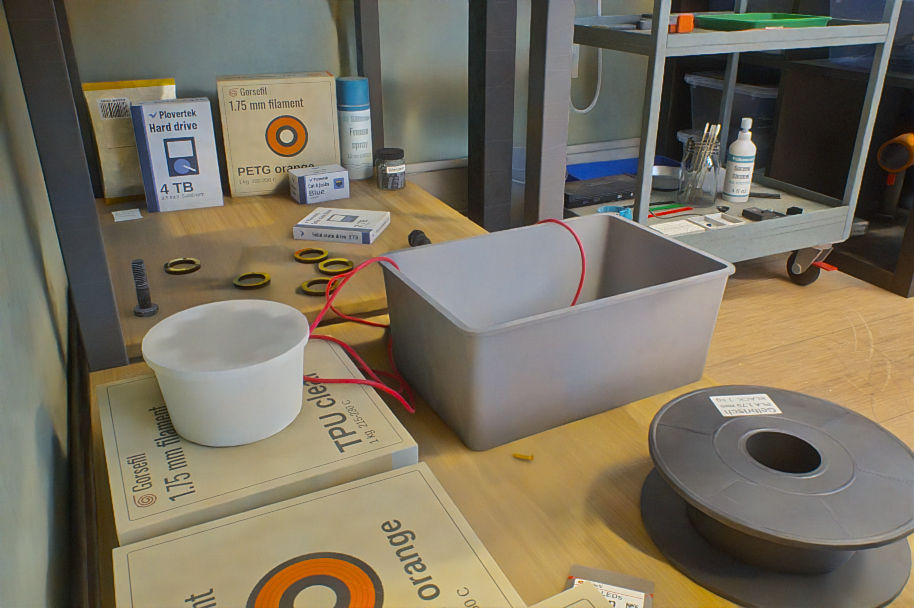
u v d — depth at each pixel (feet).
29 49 2.268
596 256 3.015
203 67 4.974
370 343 2.889
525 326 2.119
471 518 1.989
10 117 2.610
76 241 2.527
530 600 1.733
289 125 4.582
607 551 1.878
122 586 1.454
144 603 1.416
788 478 1.785
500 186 4.591
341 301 3.245
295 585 1.456
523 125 6.170
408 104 5.679
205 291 3.344
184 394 1.793
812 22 4.330
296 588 1.449
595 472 2.166
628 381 2.443
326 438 1.902
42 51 2.284
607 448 2.272
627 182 4.881
